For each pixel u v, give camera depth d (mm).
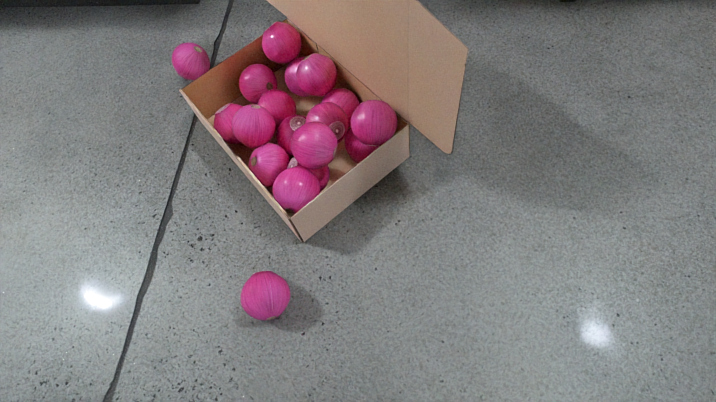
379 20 594
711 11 883
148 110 924
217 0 1051
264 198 804
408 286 708
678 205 719
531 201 749
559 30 903
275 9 1016
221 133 809
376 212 769
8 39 1067
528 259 707
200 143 873
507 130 813
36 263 795
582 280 684
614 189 743
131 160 873
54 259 795
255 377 672
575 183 754
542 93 841
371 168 739
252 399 659
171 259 771
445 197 768
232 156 782
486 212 748
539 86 848
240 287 736
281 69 933
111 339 720
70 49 1030
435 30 511
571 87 840
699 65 831
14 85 997
